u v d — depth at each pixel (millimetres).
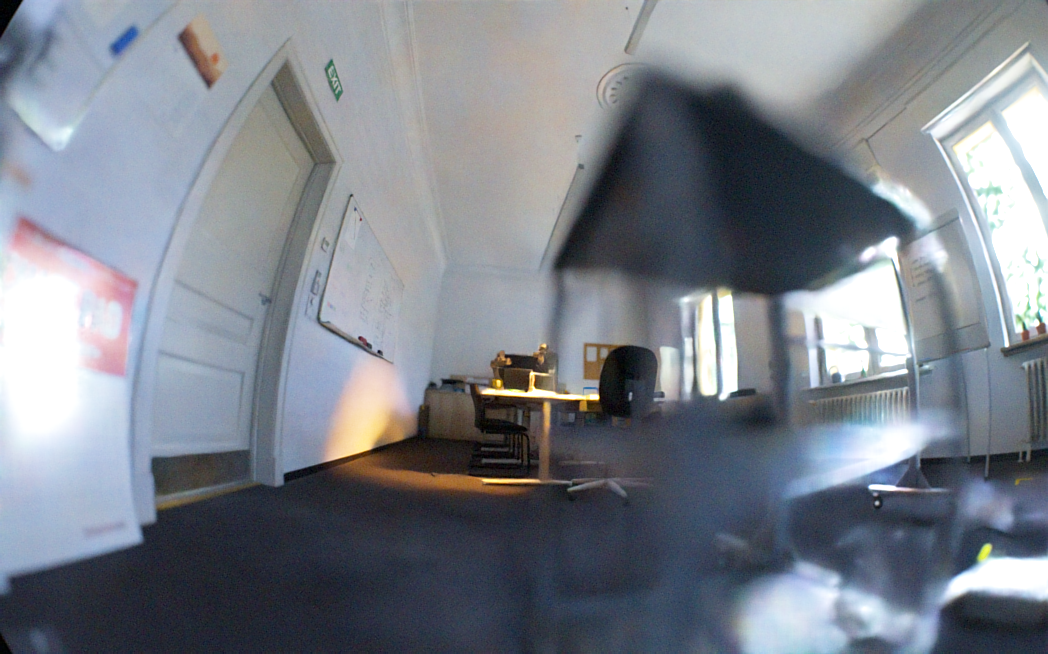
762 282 639
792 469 165
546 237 5945
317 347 2047
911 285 1552
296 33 1005
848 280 561
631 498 2123
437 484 2282
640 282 7674
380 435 3563
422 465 3002
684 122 284
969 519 501
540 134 3529
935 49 848
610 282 7672
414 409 5404
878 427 255
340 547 962
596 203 444
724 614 444
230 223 1180
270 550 766
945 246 1222
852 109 2118
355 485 1880
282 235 1667
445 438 6047
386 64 2218
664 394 190
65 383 278
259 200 1375
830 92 2092
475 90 2892
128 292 543
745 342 4374
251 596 494
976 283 962
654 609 153
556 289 629
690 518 156
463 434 6101
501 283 7393
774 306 725
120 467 434
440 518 1519
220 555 602
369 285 2933
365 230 2649
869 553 695
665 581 151
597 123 3299
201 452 1026
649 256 585
